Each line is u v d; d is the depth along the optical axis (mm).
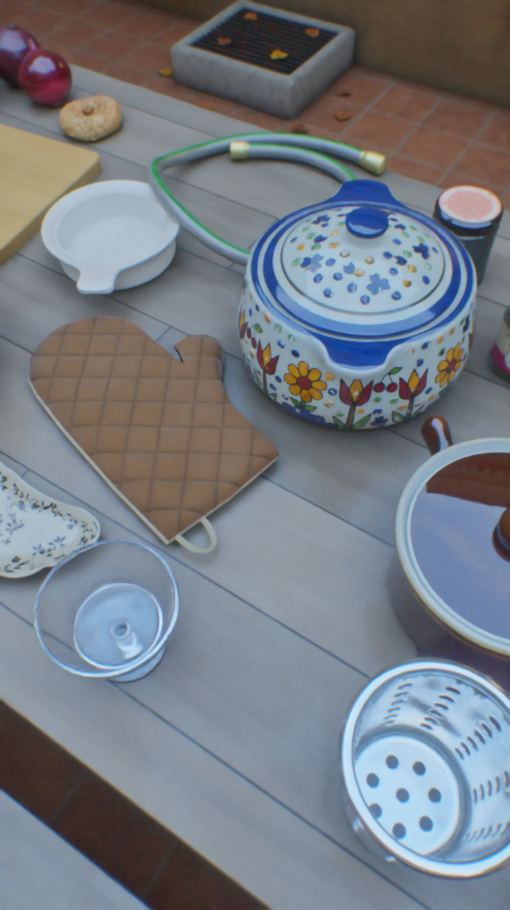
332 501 626
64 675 540
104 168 936
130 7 2907
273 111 2378
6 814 752
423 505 511
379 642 550
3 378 720
